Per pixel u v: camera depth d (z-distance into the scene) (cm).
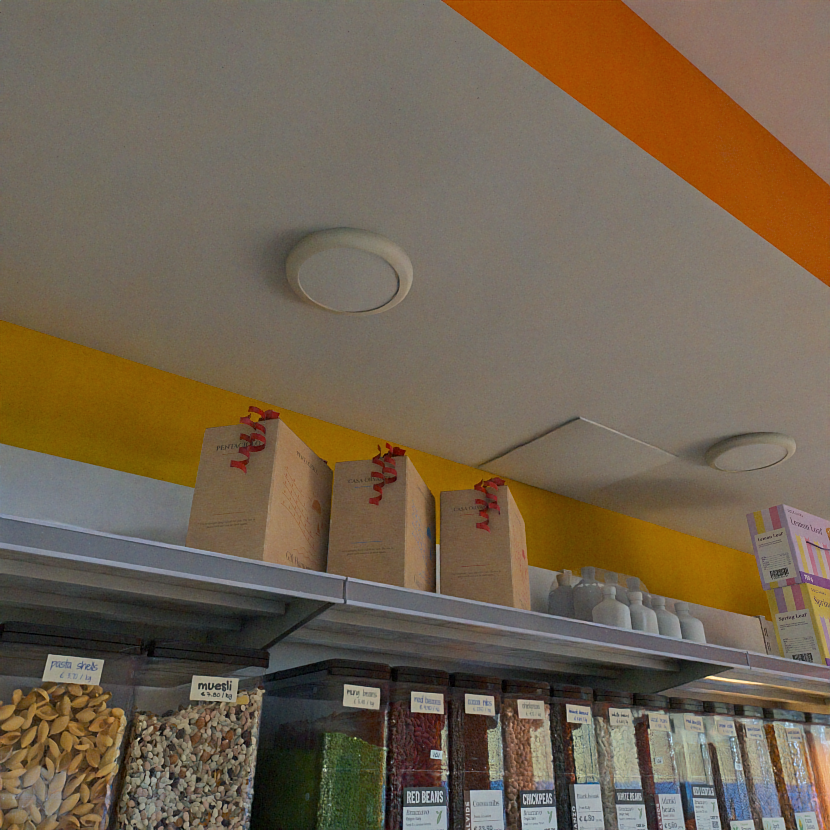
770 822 130.4
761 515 200.4
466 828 92.9
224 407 159.4
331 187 105.5
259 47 85.3
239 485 104.5
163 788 74.5
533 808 100.4
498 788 98.9
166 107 93.2
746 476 203.1
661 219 110.6
